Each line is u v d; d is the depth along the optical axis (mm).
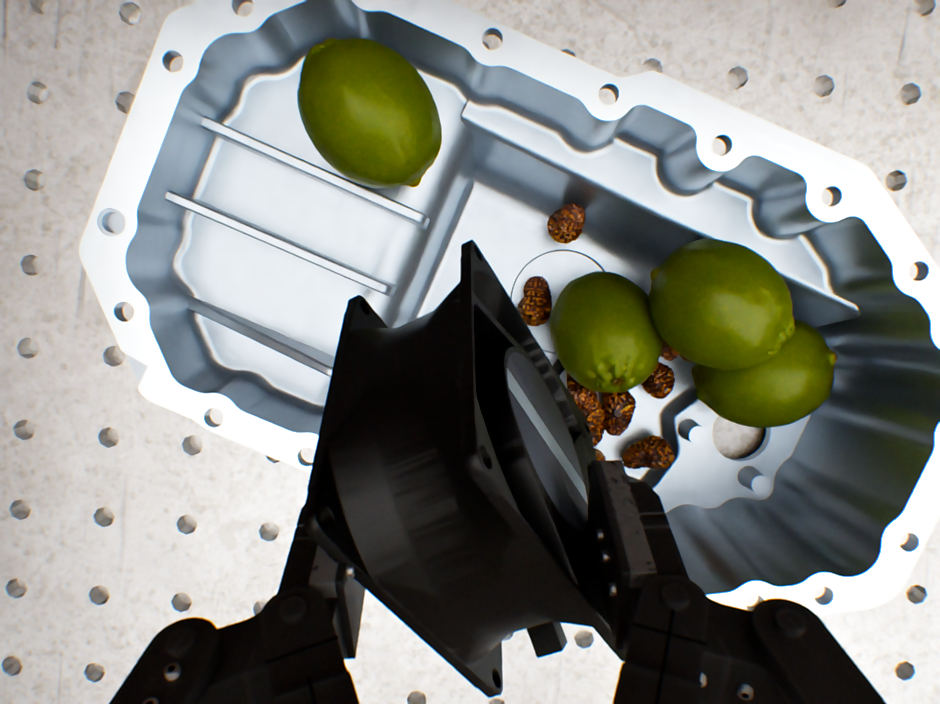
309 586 139
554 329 392
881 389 385
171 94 317
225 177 366
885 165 438
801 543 376
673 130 333
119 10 427
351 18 337
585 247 436
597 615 156
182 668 122
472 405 136
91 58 430
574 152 369
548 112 351
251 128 363
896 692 468
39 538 456
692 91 318
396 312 387
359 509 147
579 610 155
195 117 337
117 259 324
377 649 464
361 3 314
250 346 374
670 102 319
